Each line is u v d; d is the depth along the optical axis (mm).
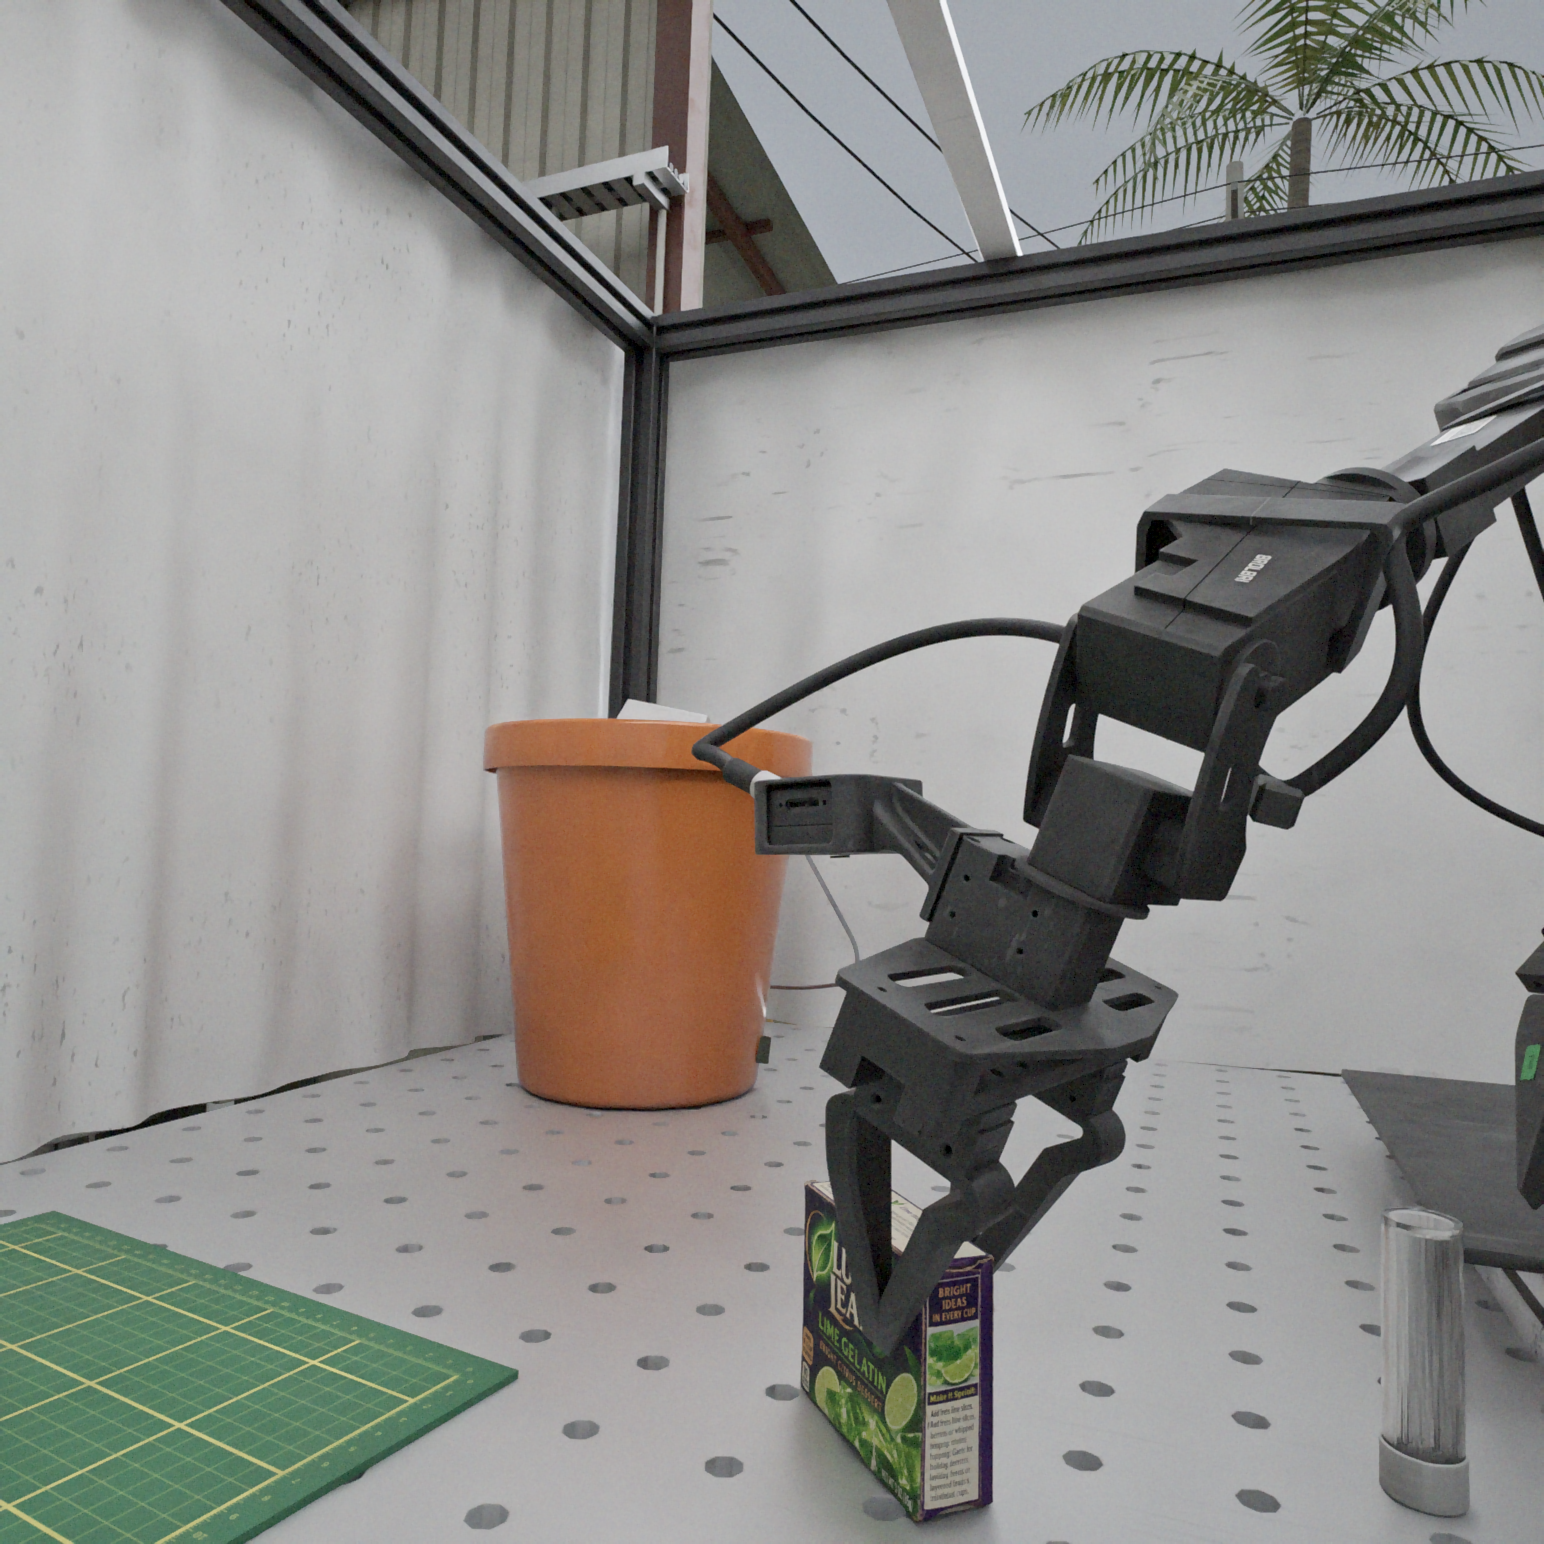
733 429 1262
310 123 837
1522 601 960
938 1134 262
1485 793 959
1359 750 296
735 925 796
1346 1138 763
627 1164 650
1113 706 311
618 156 2847
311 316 840
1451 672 980
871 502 1194
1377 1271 518
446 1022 991
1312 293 1045
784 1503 321
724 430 1266
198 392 755
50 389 642
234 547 781
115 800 696
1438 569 992
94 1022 686
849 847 343
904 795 355
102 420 688
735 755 773
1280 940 1012
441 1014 989
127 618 702
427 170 924
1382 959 987
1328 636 312
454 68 3089
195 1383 374
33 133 639
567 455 1178
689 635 1265
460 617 1010
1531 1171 385
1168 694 293
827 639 1191
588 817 766
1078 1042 289
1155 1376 407
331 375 868
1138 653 295
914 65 838
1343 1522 321
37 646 635
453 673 1005
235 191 782
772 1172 643
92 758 687
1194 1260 524
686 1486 328
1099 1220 577
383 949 909
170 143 725
